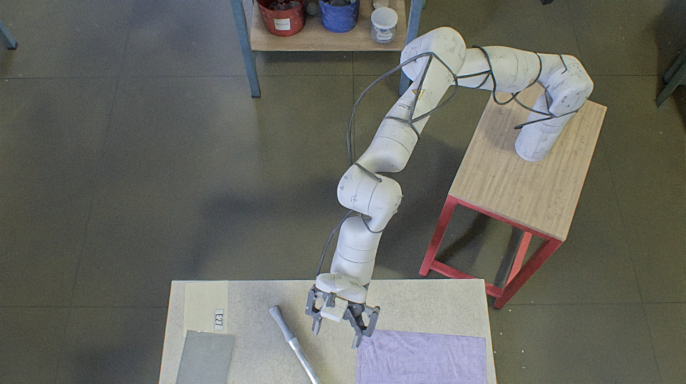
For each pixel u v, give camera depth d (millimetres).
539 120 1369
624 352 1979
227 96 2476
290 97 2474
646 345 1990
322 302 1285
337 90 2491
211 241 2168
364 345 1240
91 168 2311
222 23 2668
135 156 2337
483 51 1141
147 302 2058
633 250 2154
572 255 2144
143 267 2119
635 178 2296
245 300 1286
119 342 1992
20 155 2339
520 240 2172
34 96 2476
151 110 2442
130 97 2473
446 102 989
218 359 1227
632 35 2644
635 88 2503
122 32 2643
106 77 2523
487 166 1536
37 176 2294
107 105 2454
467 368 1218
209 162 2325
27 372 1943
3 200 2244
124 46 2605
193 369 1217
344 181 935
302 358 1210
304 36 2397
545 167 1535
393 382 1205
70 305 2052
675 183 2286
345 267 987
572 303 2060
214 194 2258
